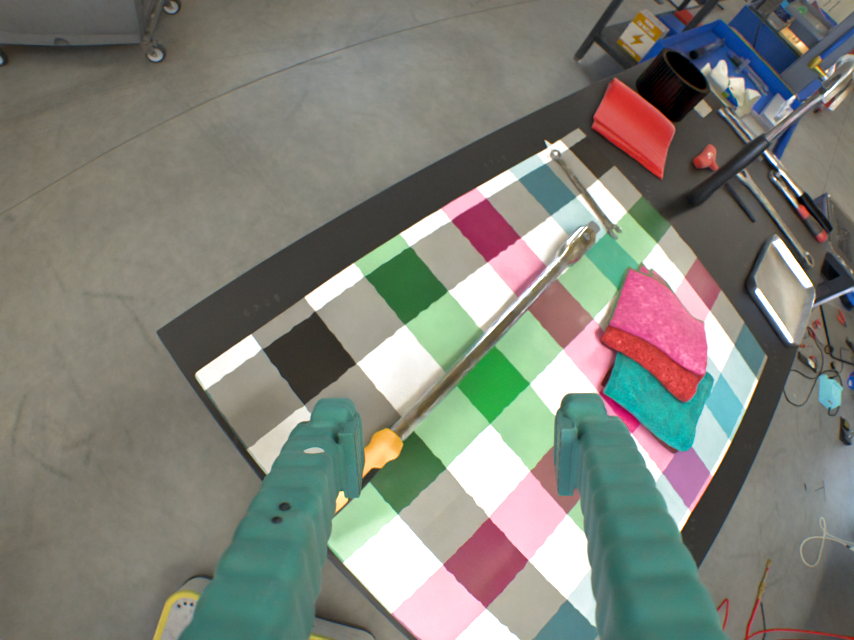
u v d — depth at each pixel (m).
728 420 0.554
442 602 0.375
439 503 0.410
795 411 1.899
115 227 1.280
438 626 0.365
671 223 0.661
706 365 0.544
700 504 0.493
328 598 1.092
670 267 0.619
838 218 1.825
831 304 2.383
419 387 0.448
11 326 1.064
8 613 0.821
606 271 0.576
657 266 0.612
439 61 1.993
